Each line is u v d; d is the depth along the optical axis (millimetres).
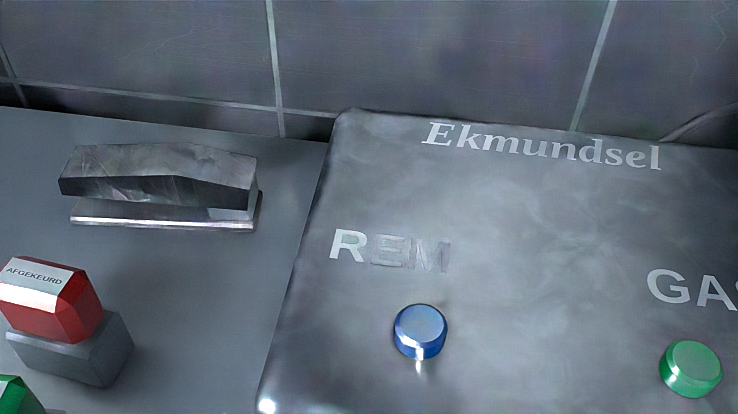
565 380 286
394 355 293
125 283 452
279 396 279
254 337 424
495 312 310
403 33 496
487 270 327
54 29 543
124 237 480
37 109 615
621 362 293
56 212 496
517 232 345
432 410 276
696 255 336
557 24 471
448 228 346
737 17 447
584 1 456
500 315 309
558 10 463
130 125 567
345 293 316
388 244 338
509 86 516
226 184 453
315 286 319
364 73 528
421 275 324
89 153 470
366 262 329
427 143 392
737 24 451
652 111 513
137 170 453
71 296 347
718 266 332
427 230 345
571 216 354
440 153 387
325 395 280
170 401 393
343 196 361
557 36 478
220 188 455
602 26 467
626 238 343
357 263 329
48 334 364
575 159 385
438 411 275
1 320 430
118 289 448
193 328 428
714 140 524
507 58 498
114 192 463
